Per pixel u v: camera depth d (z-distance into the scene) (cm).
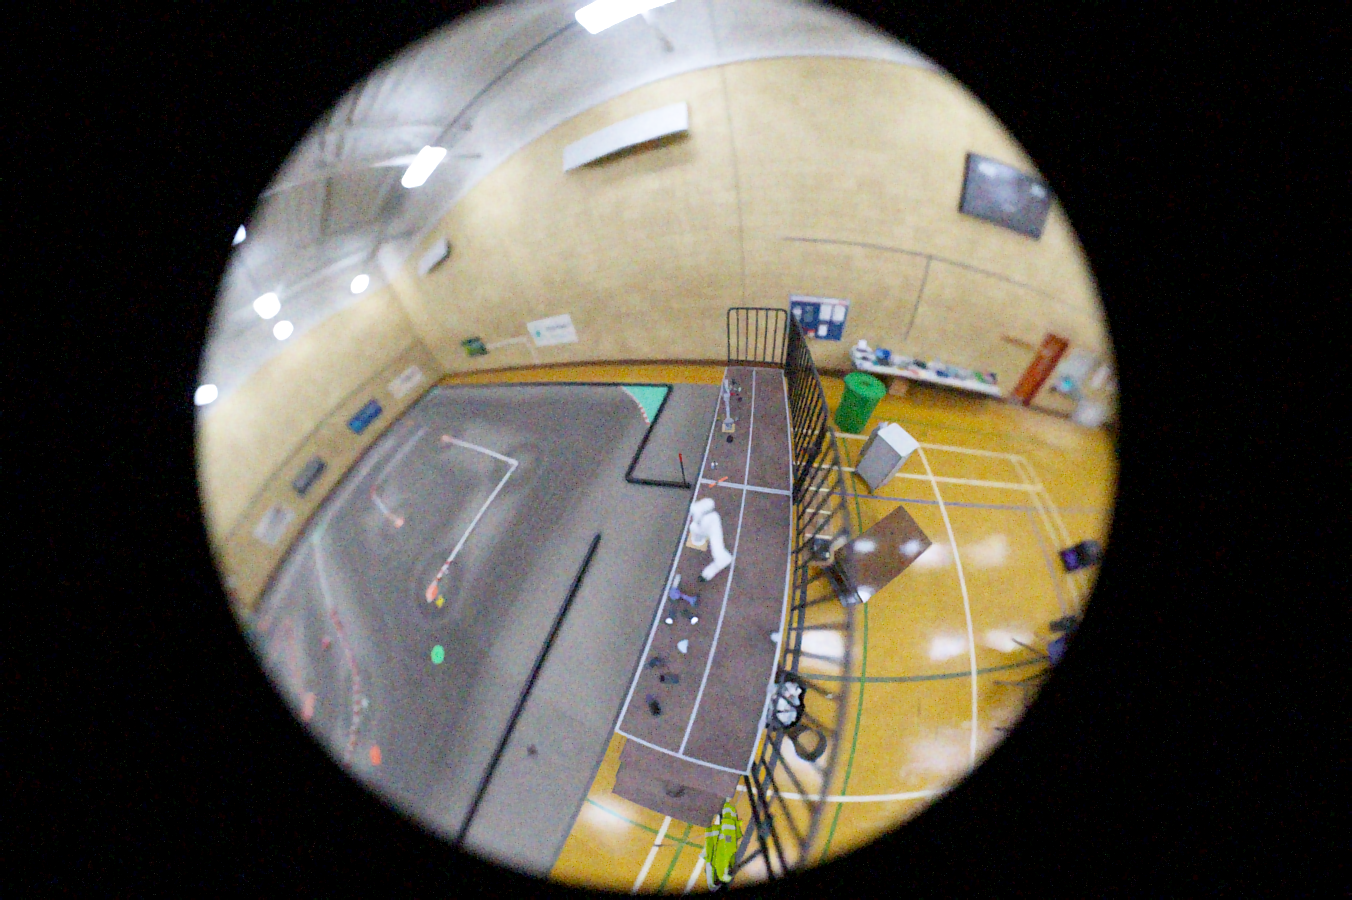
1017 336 191.2
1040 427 199.5
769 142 211.2
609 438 444.9
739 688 115.3
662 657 141.2
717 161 258.3
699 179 288.9
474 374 933.2
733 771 72.1
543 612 239.1
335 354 519.4
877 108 106.5
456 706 143.5
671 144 252.5
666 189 315.2
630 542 295.4
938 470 250.5
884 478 237.4
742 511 218.5
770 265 362.7
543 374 723.0
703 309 472.3
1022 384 232.1
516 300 588.6
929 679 96.4
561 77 167.4
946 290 239.5
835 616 181.5
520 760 109.0
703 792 75.2
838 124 151.3
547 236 431.0
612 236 405.9
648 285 468.6
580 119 233.1
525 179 332.9
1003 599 100.9
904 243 232.4
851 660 55.1
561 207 375.2
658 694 121.1
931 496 230.0
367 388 680.3
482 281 563.9
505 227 426.4
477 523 350.2
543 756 115.8
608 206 360.0
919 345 331.4
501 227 427.5
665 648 146.0
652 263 430.1
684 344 549.6
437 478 458.3
